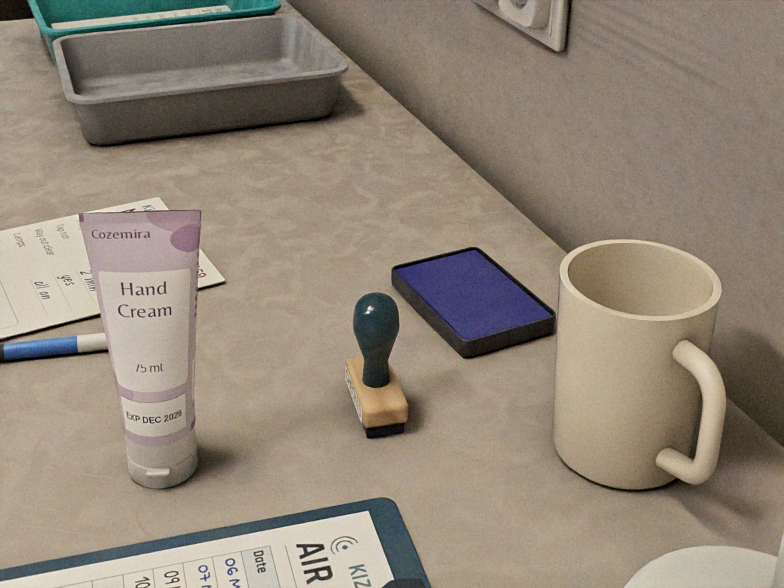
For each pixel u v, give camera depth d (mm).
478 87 913
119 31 1081
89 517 538
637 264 584
